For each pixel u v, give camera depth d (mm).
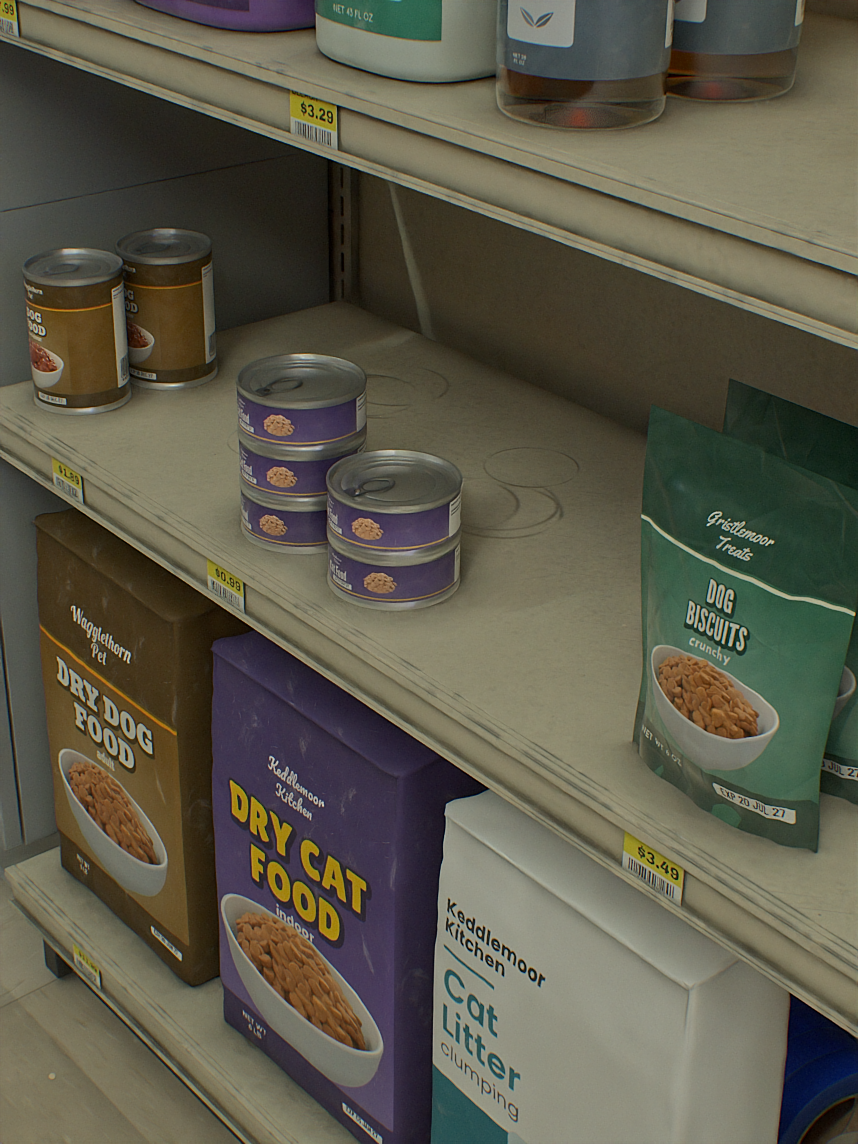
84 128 1455
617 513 1284
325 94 987
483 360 1548
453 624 1144
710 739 941
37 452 1408
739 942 933
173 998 1508
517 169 894
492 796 1164
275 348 1554
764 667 909
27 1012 1712
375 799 1217
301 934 1336
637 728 1024
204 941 1502
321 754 1254
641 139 893
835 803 979
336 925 1293
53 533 1480
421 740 1097
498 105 949
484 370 1516
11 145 1421
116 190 1495
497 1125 1198
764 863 932
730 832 955
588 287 1423
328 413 1183
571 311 1446
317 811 1269
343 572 1162
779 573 892
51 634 1527
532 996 1124
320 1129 1382
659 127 914
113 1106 1608
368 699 1130
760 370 1310
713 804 968
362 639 1126
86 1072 1644
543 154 869
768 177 838
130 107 1475
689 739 956
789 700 908
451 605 1165
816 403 1278
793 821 937
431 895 1246
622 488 1320
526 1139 1176
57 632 1516
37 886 1636
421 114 931
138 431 1398
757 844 946
